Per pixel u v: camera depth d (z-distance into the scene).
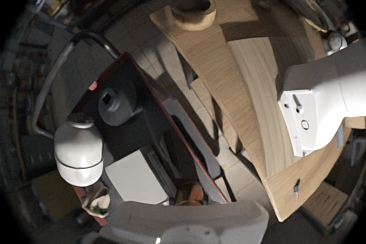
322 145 0.139
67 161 0.155
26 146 0.526
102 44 0.197
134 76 0.269
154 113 0.267
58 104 1.240
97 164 0.215
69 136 0.163
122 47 1.106
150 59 1.081
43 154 0.773
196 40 0.237
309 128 0.160
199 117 1.057
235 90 0.233
